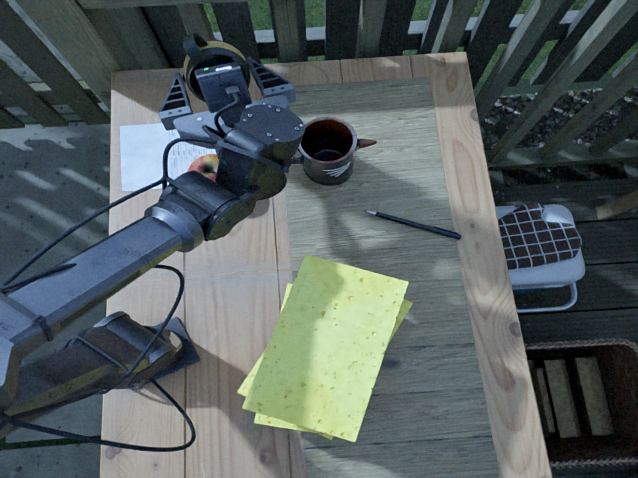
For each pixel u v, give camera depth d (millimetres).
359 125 840
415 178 813
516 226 1205
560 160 1472
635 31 1383
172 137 834
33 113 1497
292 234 787
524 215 1212
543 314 1467
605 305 1474
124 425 711
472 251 780
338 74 868
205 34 826
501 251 780
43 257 1515
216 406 717
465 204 802
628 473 1351
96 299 402
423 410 714
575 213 1553
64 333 1453
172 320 746
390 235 786
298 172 817
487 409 716
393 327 599
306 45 1335
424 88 859
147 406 718
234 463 697
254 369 586
